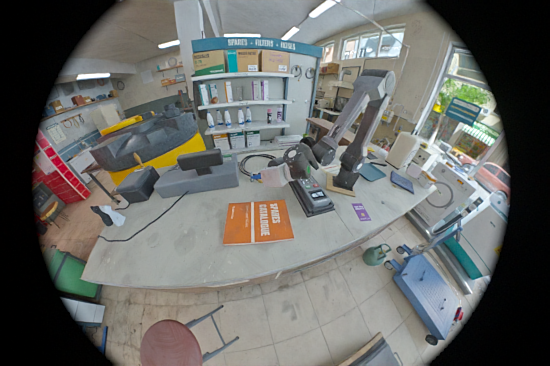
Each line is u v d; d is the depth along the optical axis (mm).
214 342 543
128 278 199
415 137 485
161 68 2939
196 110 1799
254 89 1303
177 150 764
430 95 1027
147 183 422
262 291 873
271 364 453
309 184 461
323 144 317
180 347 239
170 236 318
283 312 747
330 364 417
